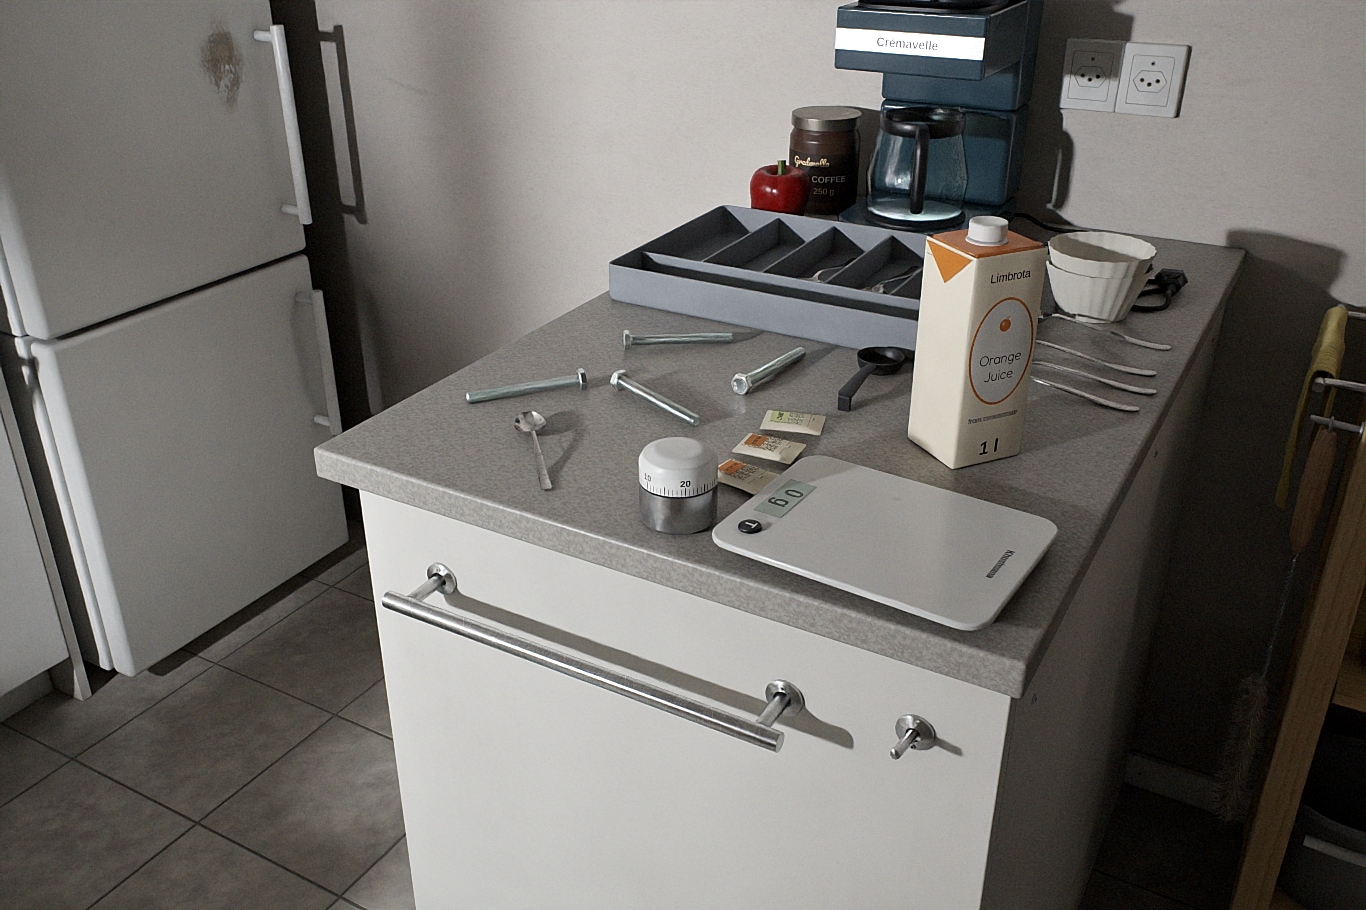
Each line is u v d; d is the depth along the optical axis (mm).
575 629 1032
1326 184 1513
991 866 932
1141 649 1714
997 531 914
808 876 1009
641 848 1104
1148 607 1657
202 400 2164
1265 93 1506
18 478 1965
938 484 1018
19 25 1737
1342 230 1524
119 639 2137
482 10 2033
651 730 1034
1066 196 1674
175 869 1833
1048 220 1699
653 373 1228
